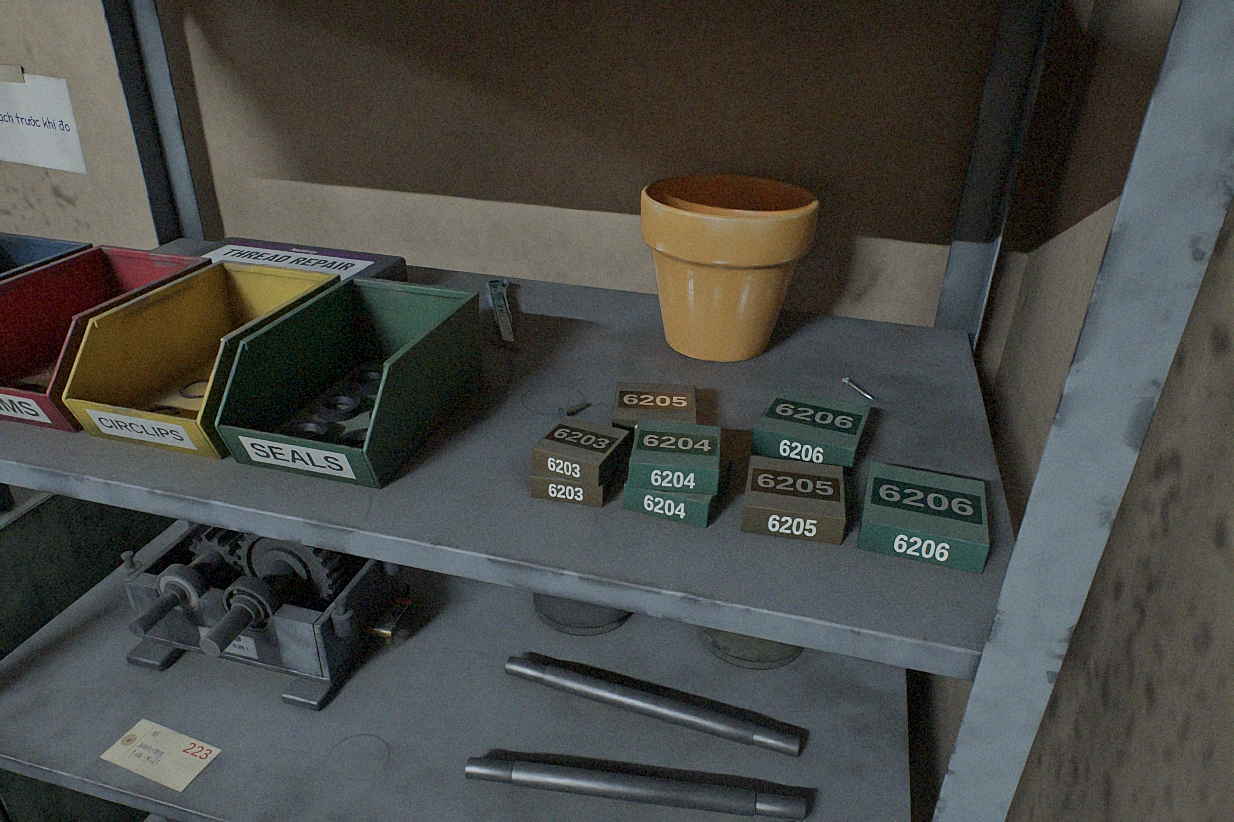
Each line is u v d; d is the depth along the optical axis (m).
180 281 0.630
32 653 0.831
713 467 0.493
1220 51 0.279
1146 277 0.315
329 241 0.953
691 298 0.673
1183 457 0.388
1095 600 0.471
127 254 0.691
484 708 0.785
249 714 0.772
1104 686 0.440
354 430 0.570
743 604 0.443
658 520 0.507
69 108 0.961
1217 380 0.366
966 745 0.438
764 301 0.674
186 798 0.695
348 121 0.881
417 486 0.532
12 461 0.546
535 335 0.746
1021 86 0.683
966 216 0.738
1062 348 0.611
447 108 0.847
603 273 0.883
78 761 0.723
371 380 0.652
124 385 0.596
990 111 0.697
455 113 0.847
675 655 0.850
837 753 0.750
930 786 0.843
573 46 0.788
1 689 0.790
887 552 0.482
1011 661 0.407
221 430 0.526
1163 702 0.371
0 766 0.735
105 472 0.537
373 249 0.943
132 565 0.817
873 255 0.802
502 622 0.886
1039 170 0.732
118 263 0.702
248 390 0.548
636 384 0.624
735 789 0.693
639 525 0.502
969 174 0.723
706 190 0.743
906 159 0.756
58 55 0.937
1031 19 0.661
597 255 0.876
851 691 0.814
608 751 0.746
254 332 0.565
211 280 0.664
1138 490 0.434
